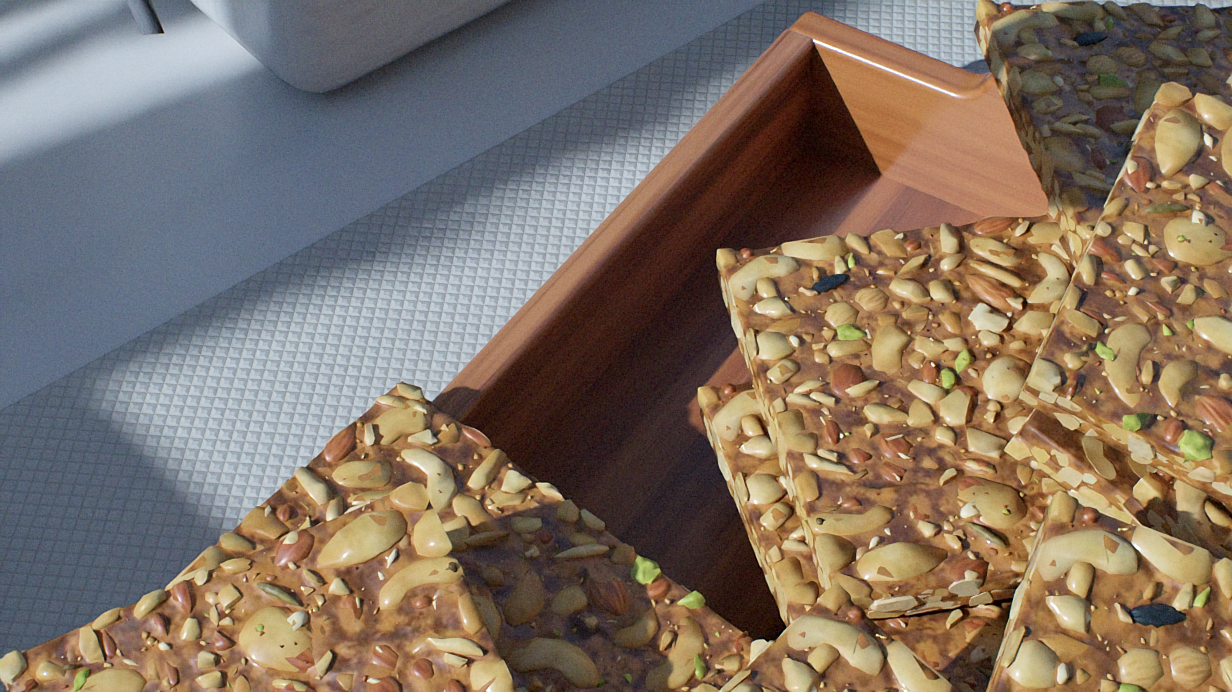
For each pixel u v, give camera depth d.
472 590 0.609
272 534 0.609
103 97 0.846
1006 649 0.508
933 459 0.622
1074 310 0.561
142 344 0.756
